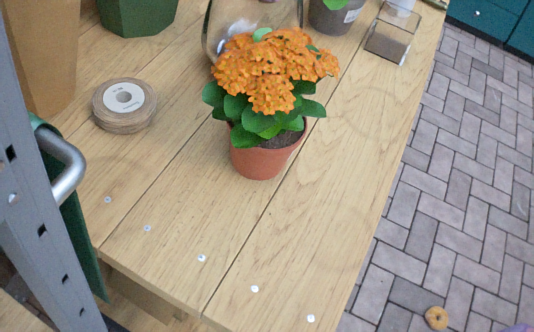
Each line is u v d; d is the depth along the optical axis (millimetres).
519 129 2146
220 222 563
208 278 510
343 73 798
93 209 547
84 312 371
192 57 767
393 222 1674
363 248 564
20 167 214
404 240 1620
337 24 839
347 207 604
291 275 527
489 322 1416
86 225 531
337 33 860
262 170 589
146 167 603
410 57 861
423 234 1647
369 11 953
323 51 523
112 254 511
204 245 538
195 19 842
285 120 523
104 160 600
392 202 1733
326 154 663
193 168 613
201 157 628
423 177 1841
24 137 208
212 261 525
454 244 1632
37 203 241
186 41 794
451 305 1454
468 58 2502
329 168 646
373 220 595
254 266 529
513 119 2193
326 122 708
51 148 330
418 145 1965
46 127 377
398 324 1391
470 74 2399
